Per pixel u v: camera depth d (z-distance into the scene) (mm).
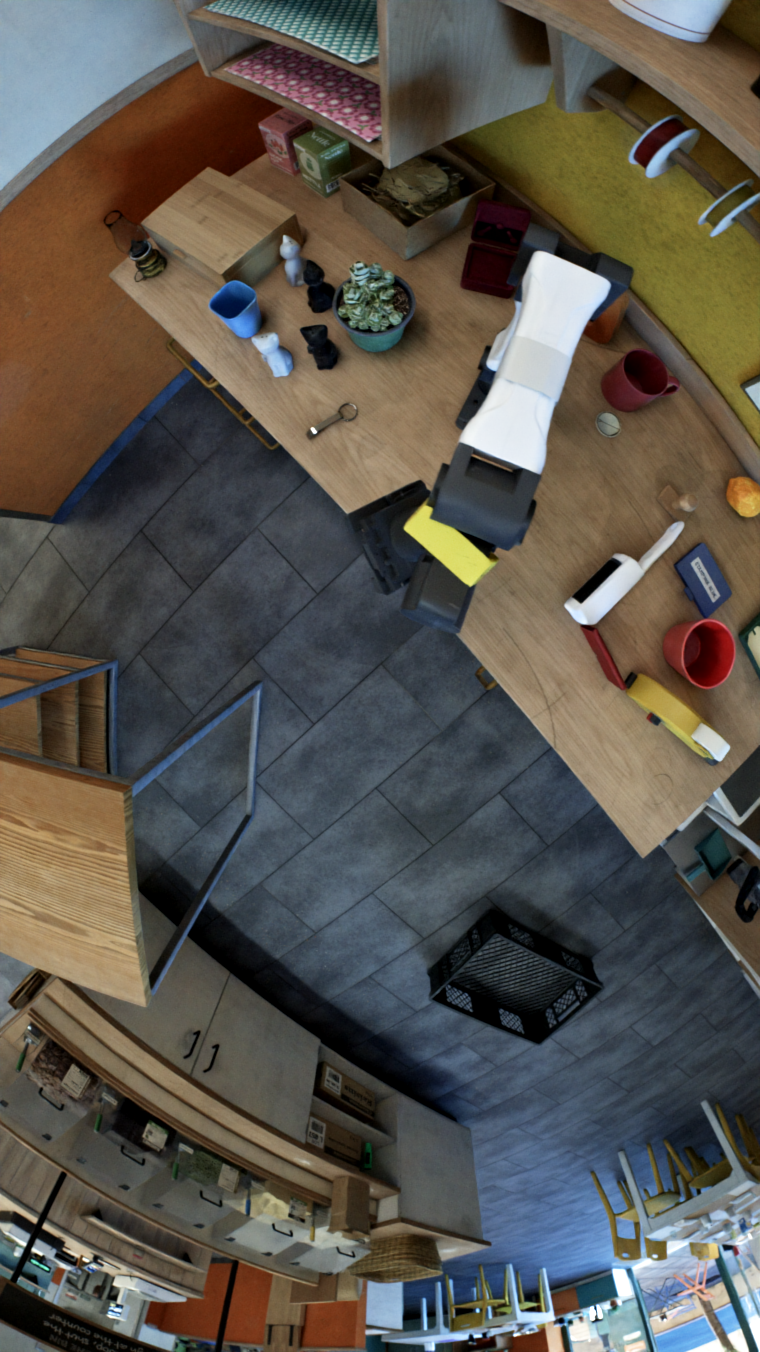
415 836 1851
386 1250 1225
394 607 1708
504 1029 1848
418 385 751
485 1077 2109
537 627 819
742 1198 1521
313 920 1921
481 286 696
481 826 1844
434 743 1789
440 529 420
